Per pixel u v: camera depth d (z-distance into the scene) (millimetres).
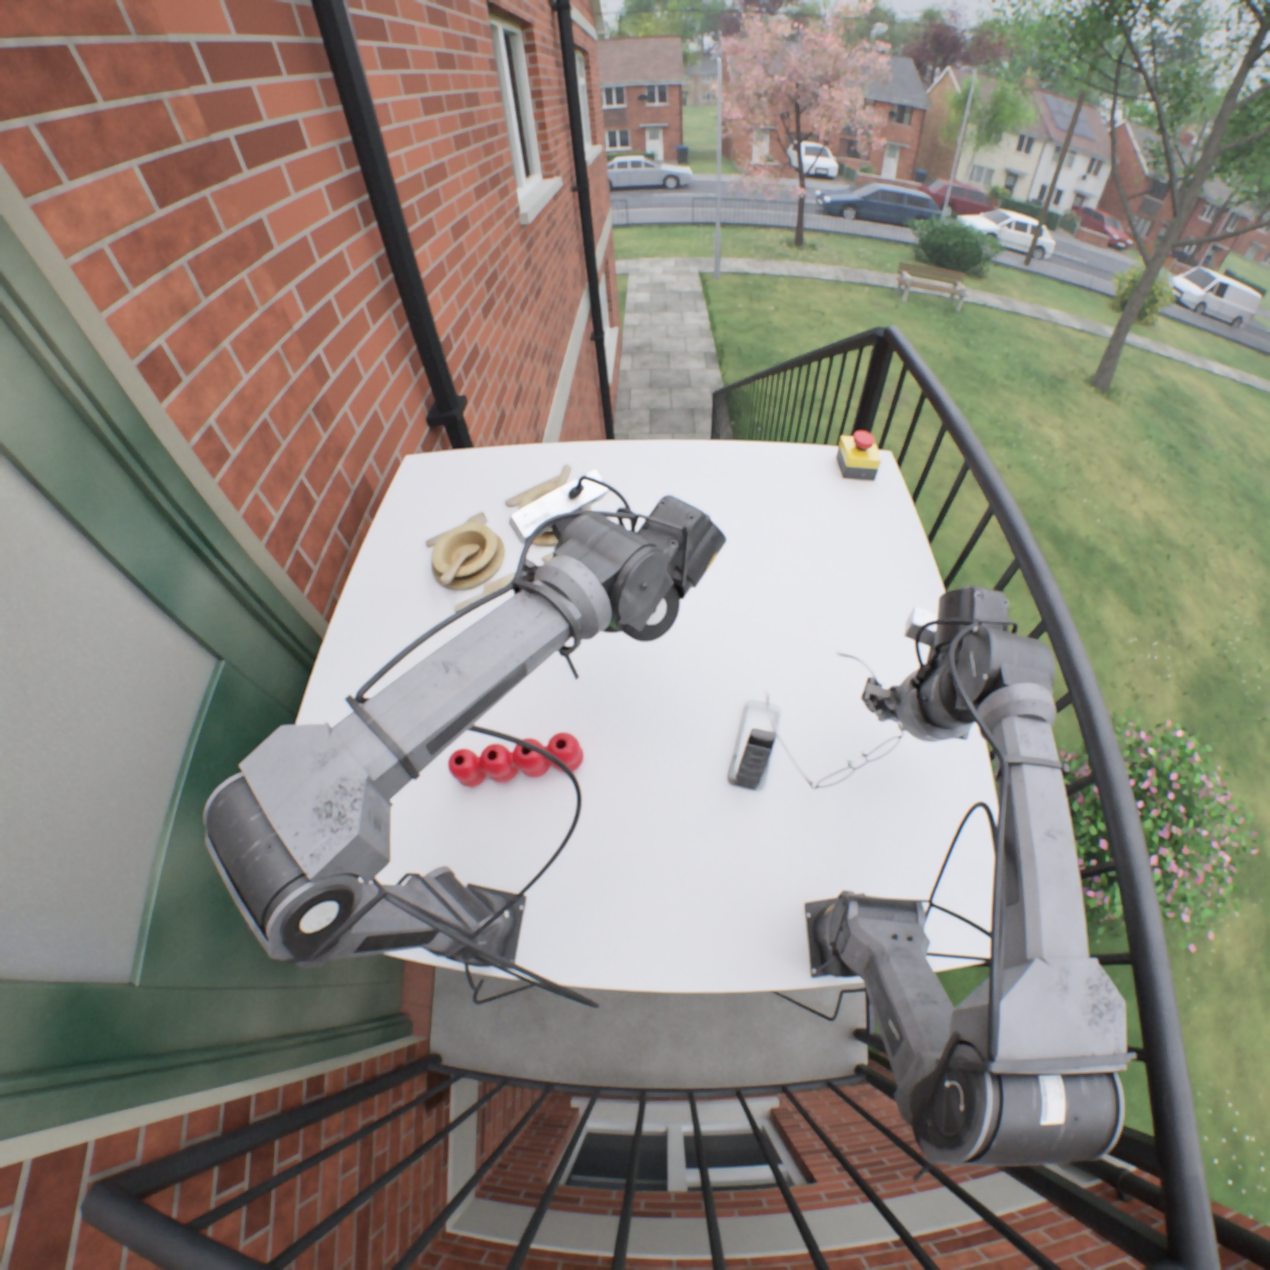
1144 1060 291
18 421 327
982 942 489
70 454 406
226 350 583
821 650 731
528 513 436
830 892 552
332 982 909
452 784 653
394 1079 859
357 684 742
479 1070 1096
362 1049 898
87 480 439
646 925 549
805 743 658
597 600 310
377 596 833
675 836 606
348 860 205
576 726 691
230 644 753
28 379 328
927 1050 222
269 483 741
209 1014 549
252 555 760
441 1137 624
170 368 484
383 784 233
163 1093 390
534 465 985
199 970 559
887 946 350
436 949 380
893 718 508
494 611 298
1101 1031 139
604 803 633
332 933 218
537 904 567
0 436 309
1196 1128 216
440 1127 1069
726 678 717
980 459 727
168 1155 321
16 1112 217
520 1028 1170
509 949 533
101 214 313
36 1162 198
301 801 209
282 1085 576
